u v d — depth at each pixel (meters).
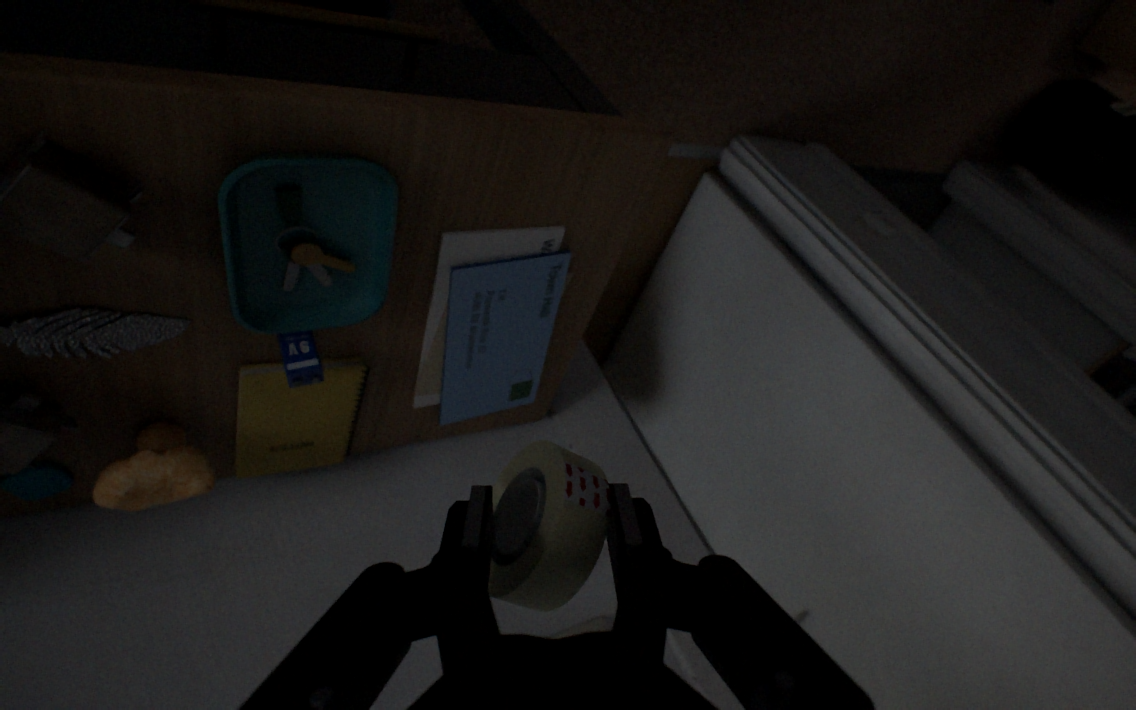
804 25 1.567
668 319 1.987
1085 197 2.258
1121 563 1.092
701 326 1.866
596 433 0.808
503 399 0.696
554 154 0.496
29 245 0.371
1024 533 1.187
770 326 1.650
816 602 1.614
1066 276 2.146
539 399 0.753
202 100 0.356
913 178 2.326
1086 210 2.563
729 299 1.761
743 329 1.730
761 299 1.666
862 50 1.722
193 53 0.408
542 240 0.554
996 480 1.238
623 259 1.932
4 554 0.514
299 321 0.484
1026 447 1.207
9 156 0.333
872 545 1.462
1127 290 2.010
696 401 1.917
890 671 1.454
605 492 0.213
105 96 0.333
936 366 1.330
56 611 0.500
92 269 0.398
